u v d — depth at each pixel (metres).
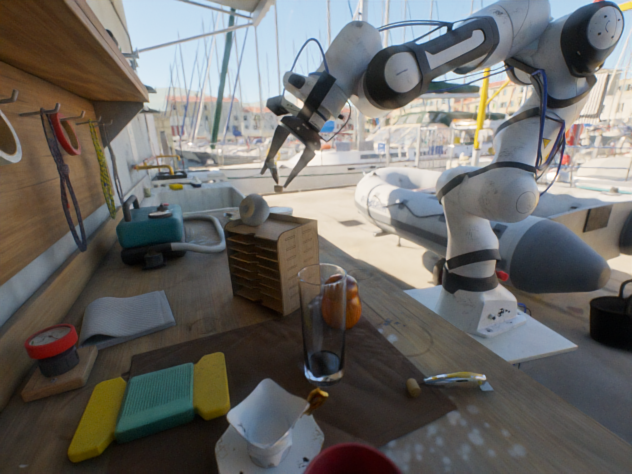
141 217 0.879
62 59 0.547
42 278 0.588
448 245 0.742
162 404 0.369
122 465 0.325
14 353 0.439
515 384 0.415
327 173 7.848
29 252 0.524
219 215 1.397
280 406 0.344
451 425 0.360
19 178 0.531
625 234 1.814
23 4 0.330
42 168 0.622
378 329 0.542
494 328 0.729
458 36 0.516
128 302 0.636
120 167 1.448
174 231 0.869
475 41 0.526
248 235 0.646
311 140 0.626
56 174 0.684
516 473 0.307
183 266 0.841
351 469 0.249
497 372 0.437
